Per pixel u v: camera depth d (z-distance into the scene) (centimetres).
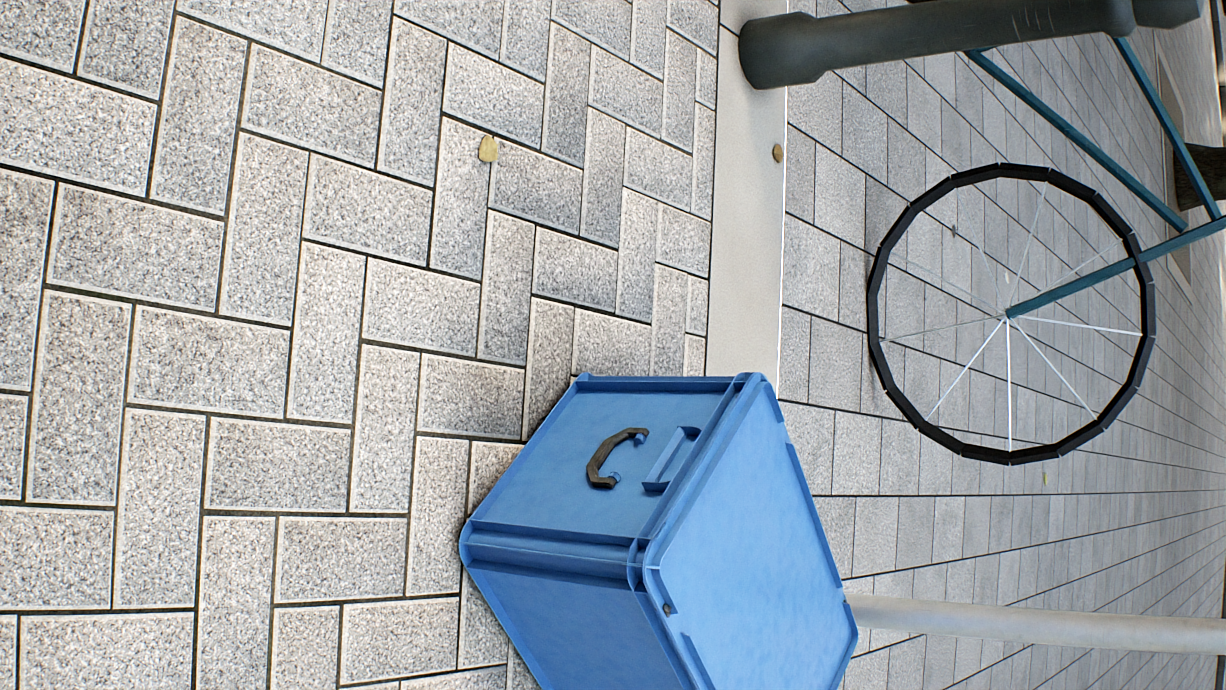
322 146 135.2
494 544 149.4
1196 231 230.1
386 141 143.9
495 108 161.8
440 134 153.0
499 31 162.6
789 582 164.0
